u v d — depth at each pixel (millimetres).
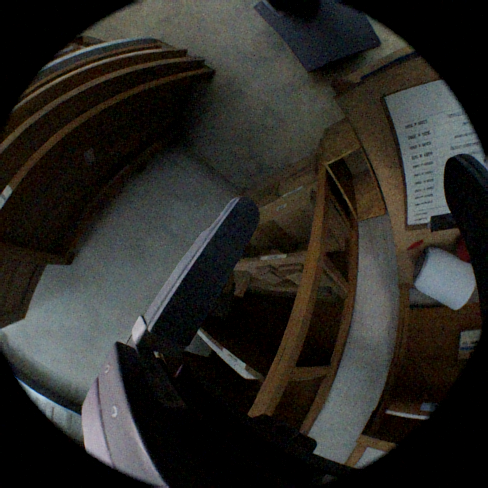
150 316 60
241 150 1227
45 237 445
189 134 1234
